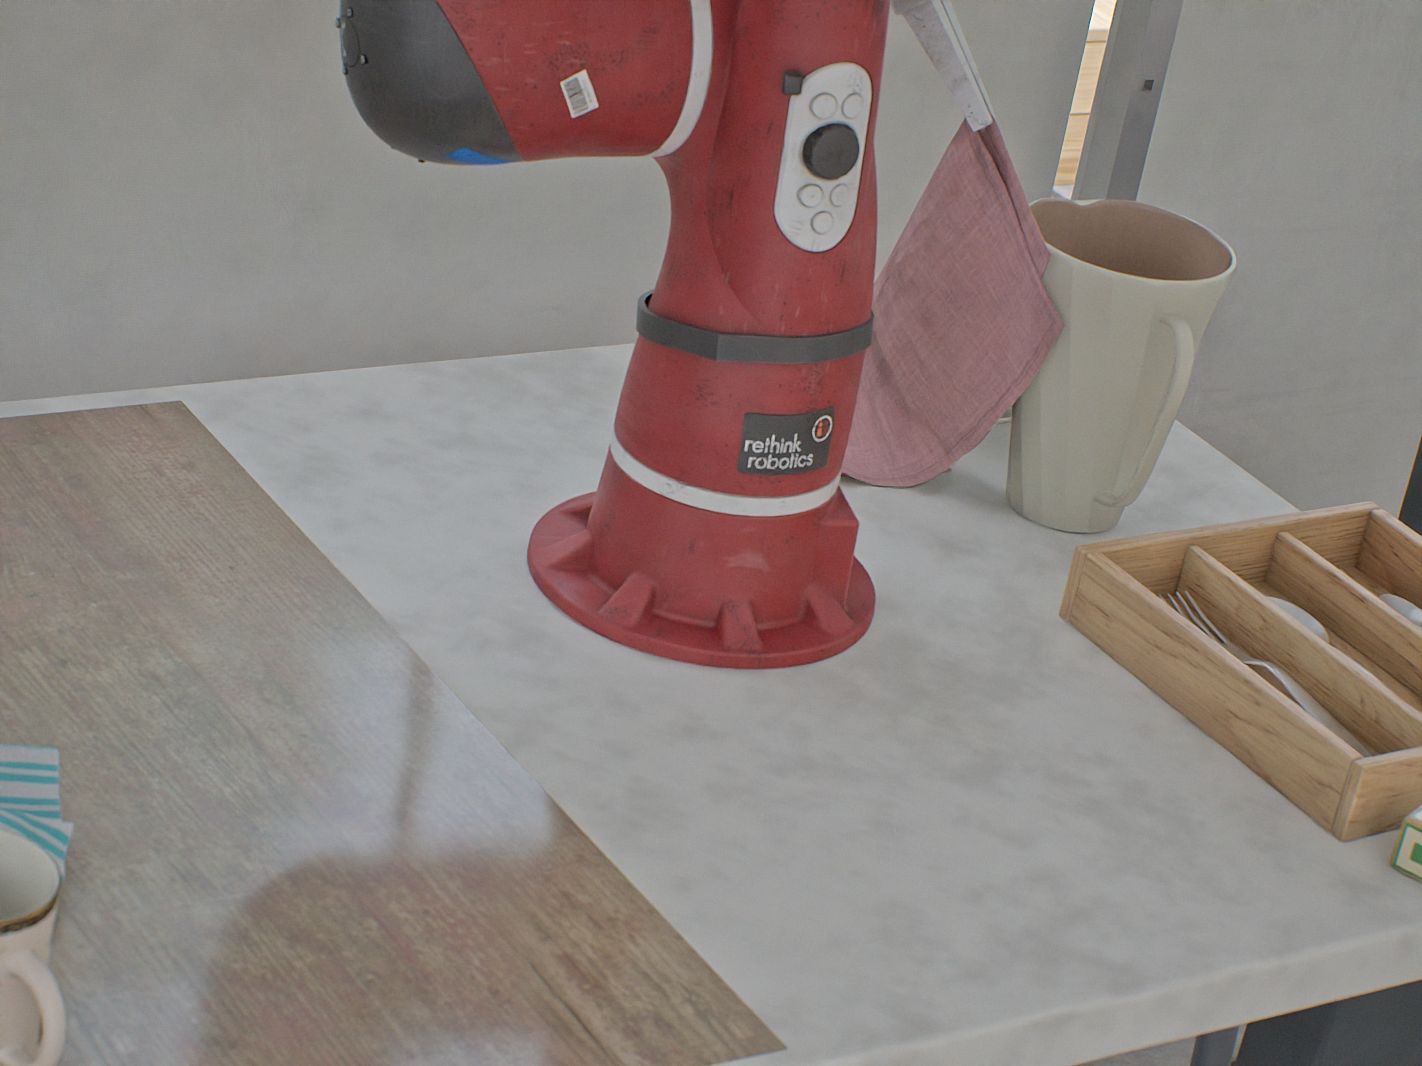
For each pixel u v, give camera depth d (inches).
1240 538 87.76
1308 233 120.90
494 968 68.57
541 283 104.28
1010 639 84.56
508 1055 66.09
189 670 76.62
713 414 79.80
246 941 67.91
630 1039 67.23
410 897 70.27
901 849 75.18
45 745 72.89
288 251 99.65
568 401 92.16
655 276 106.29
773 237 78.45
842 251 79.16
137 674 76.09
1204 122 115.61
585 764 76.09
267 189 98.35
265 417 88.31
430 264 102.23
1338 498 128.44
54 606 78.05
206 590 79.89
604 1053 66.68
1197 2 112.90
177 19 94.24
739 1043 67.73
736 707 79.41
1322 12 115.96
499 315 104.13
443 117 76.47
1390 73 119.44
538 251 103.66
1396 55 119.19
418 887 70.64
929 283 89.83
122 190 95.97
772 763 77.48
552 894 71.26
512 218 102.64
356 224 100.39
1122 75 109.71
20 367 97.19
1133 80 109.29
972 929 72.83
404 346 103.20
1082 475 89.30
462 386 91.87
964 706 81.24
